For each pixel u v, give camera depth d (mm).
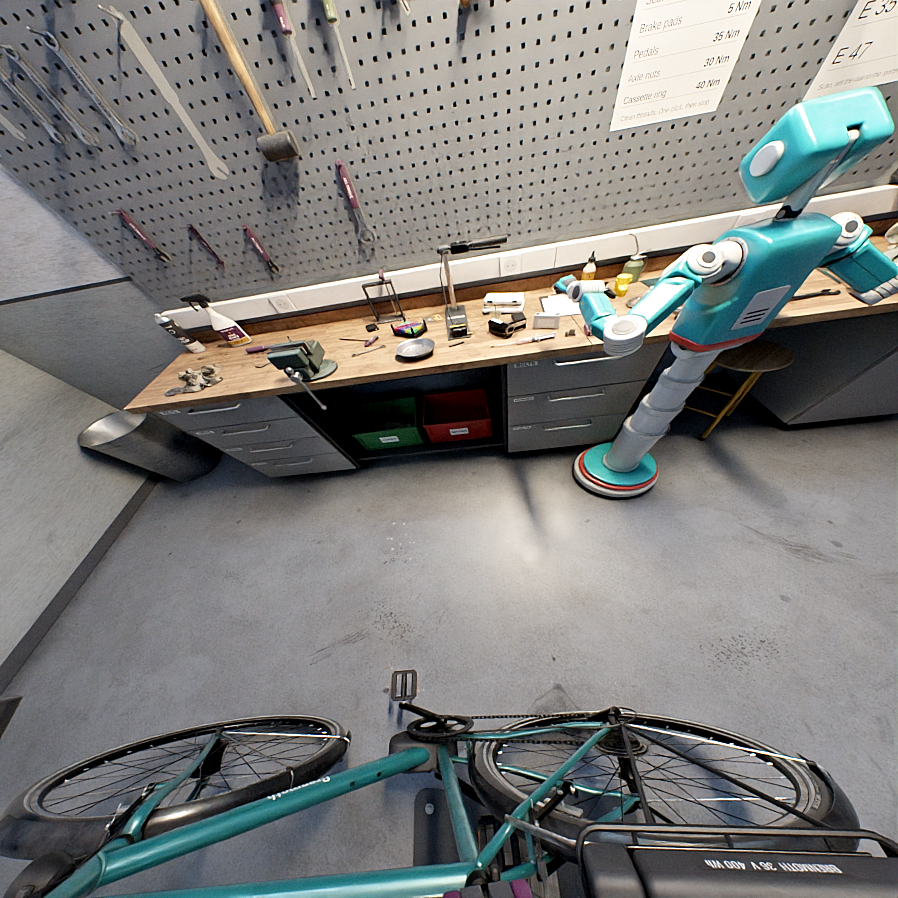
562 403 1306
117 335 1472
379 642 1251
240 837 948
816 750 890
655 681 1043
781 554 1243
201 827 508
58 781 704
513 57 776
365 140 899
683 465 1586
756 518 1353
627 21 736
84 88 783
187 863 928
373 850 891
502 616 1246
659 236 1142
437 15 717
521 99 840
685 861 354
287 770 668
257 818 544
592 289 711
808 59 800
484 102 842
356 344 1247
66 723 1227
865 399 1380
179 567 1637
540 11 718
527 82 814
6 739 1221
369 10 707
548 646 1155
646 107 864
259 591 1477
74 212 1023
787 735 918
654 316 623
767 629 1091
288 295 1285
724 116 887
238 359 1322
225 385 1183
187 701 1214
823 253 589
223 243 1126
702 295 711
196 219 1056
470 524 1545
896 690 945
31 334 1447
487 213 1078
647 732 966
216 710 1179
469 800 923
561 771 566
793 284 640
